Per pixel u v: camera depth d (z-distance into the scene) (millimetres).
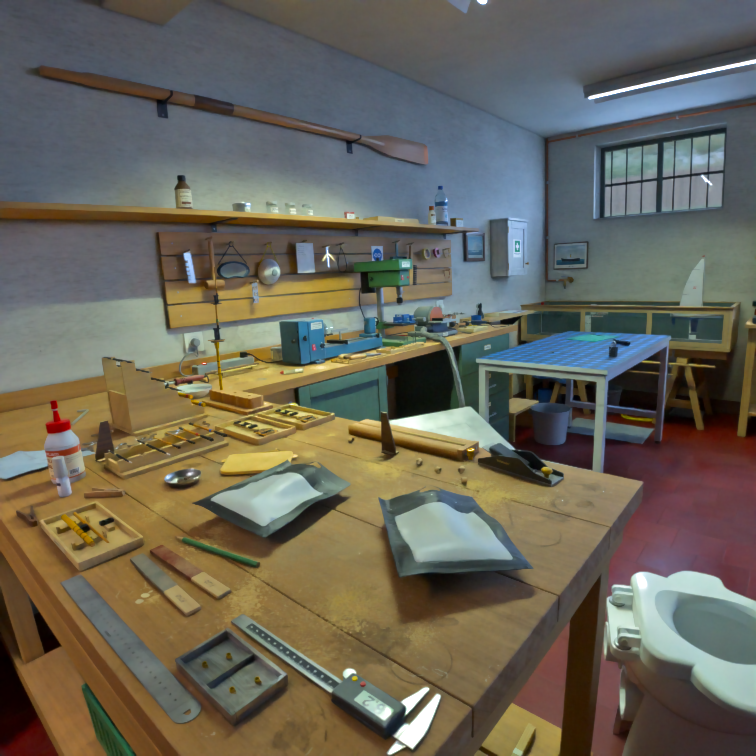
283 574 610
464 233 3523
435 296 3295
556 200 4445
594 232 4282
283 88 2242
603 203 4336
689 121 3635
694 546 2075
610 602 1165
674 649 942
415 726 385
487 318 3515
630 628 1026
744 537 2107
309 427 1212
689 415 3798
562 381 4056
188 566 626
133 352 1864
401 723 388
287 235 2331
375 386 2209
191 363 2031
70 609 552
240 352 2144
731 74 2897
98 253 1730
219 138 2033
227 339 2170
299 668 452
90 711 1006
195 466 993
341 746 373
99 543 693
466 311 3647
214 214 1824
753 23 2233
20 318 1567
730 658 1128
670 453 3125
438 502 689
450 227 2999
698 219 3736
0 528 817
